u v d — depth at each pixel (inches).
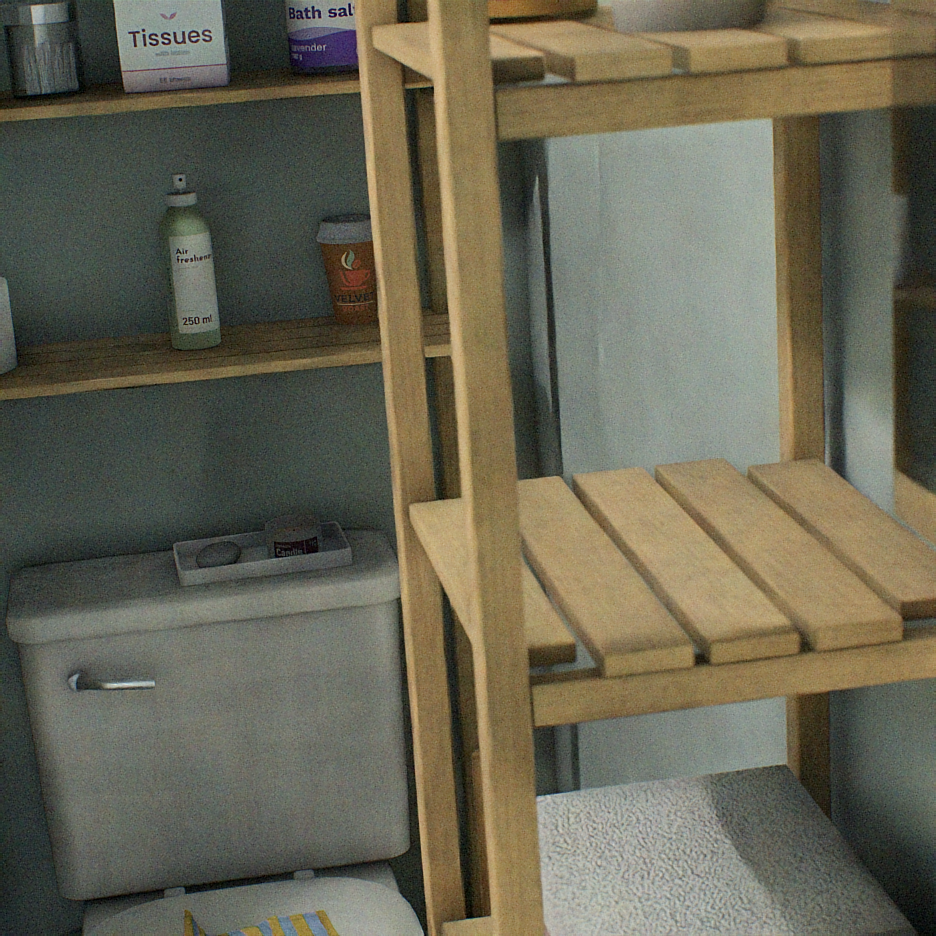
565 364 92.95
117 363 90.79
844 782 59.84
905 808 54.94
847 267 54.69
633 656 43.57
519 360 100.74
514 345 100.50
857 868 51.65
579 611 46.04
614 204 80.11
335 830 97.01
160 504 99.71
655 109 40.58
